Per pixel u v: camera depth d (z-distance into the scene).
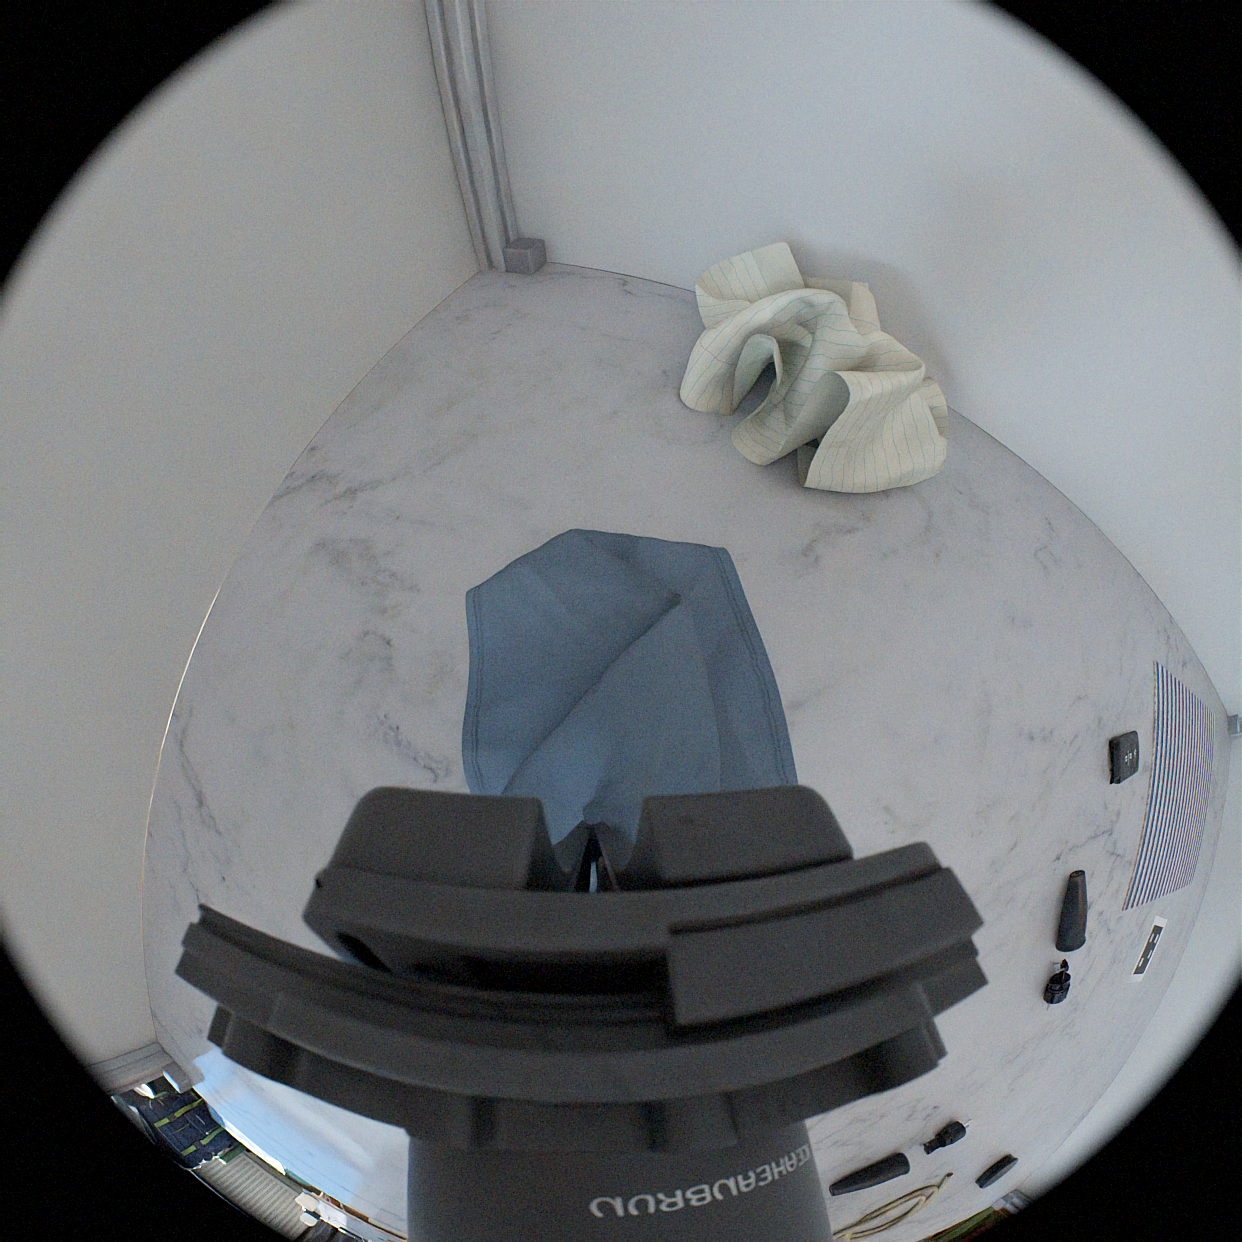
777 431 0.240
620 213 0.237
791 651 0.206
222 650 0.198
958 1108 0.097
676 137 0.161
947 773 0.187
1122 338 0.105
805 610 0.212
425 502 0.227
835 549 0.222
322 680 0.196
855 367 0.183
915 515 0.231
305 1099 0.098
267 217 0.105
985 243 0.132
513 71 0.116
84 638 0.101
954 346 0.216
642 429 0.242
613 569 0.200
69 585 0.085
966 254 0.148
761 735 0.193
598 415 0.245
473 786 0.174
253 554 0.217
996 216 0.110
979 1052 0.119
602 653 0.183
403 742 0.189
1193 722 0.180
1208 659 0.188
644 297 0.285
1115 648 0.208
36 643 0.062
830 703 0.198
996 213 0.108
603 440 0.239
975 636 0.209
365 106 0.090
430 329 0.275
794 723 0.195
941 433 0.212
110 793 0.120
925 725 0.195
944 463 0.246
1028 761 0.186
